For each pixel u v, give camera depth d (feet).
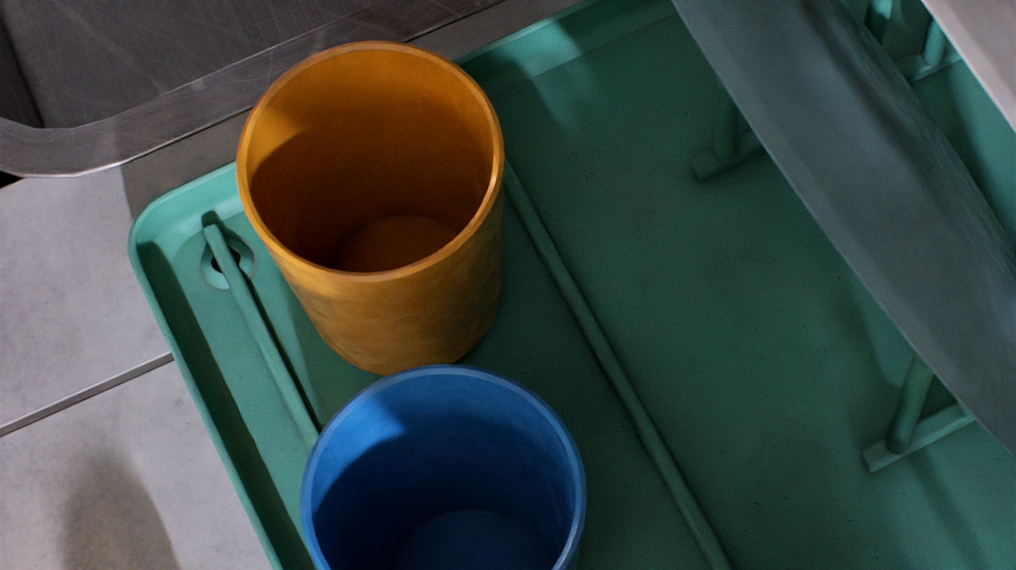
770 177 2.516
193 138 2.609
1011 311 1.993
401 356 2.343
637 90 2.569
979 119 2.530
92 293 2.539
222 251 2.500
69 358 2.510
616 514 2.374
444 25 2.644
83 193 2.590
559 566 1.979
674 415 2.413
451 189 2.398
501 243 2.298
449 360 2.405
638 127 2.551
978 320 1.913
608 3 2.554
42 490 2.449
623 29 2.598
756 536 2.355
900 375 2.415
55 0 3.308
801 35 1.913
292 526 2.390
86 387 2.495
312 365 2.461
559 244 2.500
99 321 2.525
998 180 2.498
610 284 2.477
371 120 2.312
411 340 2.293
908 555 2.336
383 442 2.144
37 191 2.595
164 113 2.616
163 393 2.486
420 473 2.245
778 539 2.352
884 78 2.170
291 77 2.190
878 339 2.433
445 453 2.221
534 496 2.235
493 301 2.380
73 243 2.565
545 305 2.472
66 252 2.562
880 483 2.369
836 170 1.825
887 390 2.409
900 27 2.582
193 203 2.511
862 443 2.388
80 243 2.565
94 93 3.241
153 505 2.435
